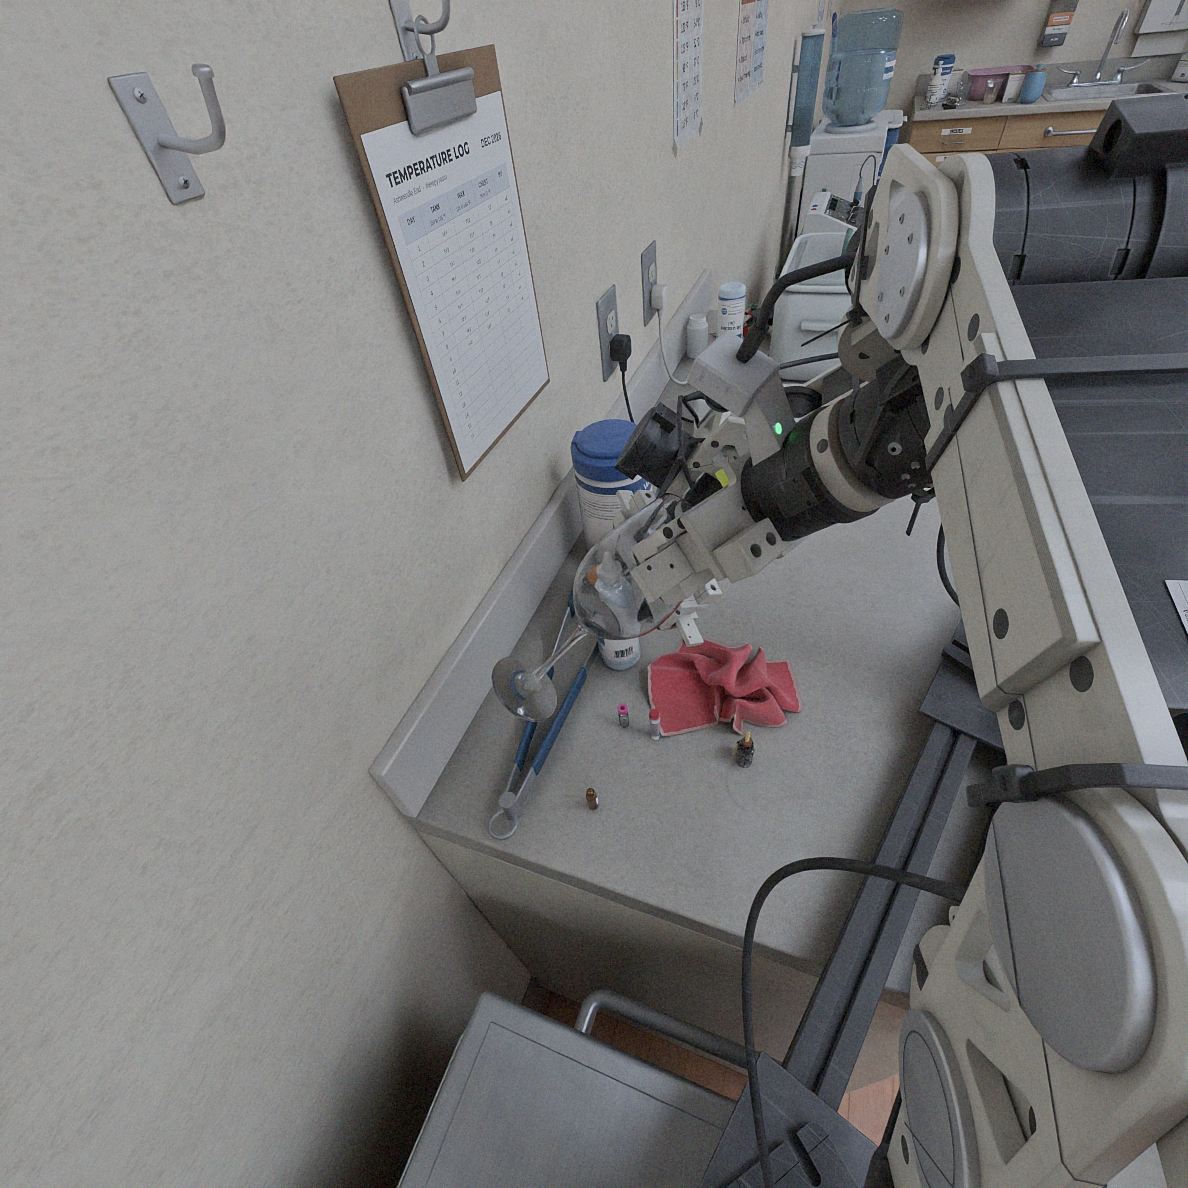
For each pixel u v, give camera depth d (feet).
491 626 2.329
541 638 2.597
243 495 1.270
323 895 1.767
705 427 1.742
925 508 2.957
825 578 2.684
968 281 0.513
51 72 0.853
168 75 0.992
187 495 1.155
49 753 1.012
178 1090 1.399
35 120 0.846
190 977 1.371
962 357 0.519
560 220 2.379
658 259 3.666
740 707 2.123
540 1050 1.734
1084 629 0.335
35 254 0.874
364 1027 2.117
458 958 2.779
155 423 1.075
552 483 2.784
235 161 1.123
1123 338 0.447
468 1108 1.658
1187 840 0.273
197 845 1.323
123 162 0.955
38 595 0.955
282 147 1.206
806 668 2.347
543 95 2.090
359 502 1.603
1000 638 0.408
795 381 4.013
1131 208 0.495
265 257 1.216
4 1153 1.063
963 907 0.436
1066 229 0.505
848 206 7.049
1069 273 0.517
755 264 7.362
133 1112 1.296
